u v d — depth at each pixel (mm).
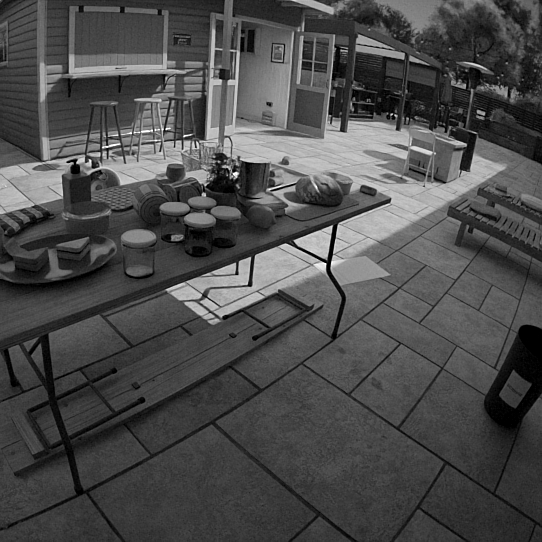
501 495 1067
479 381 1662
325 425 1509
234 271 2566
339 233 3172
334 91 8414
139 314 2138
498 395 1402
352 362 1841
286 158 2017
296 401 1630
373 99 11028
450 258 2899
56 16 3964
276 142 6203
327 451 1393
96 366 1782
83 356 1833
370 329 2069
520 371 1274
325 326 2092
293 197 1565
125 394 1610
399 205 3951
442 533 998
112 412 1483
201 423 1527
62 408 1517
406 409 1553
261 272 2568
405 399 1607
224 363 1796
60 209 1380
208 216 1102
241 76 7972
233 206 1286
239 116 8397
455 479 1191
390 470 1283
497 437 1331
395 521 1084
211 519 1156
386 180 4801
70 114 4713
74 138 4902
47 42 4071
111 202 1416
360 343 1967
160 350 1899
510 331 2019
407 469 1276
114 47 4589
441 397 1595
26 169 4493
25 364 1754
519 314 2186
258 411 1584
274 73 7286
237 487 1269
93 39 4367
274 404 1617
